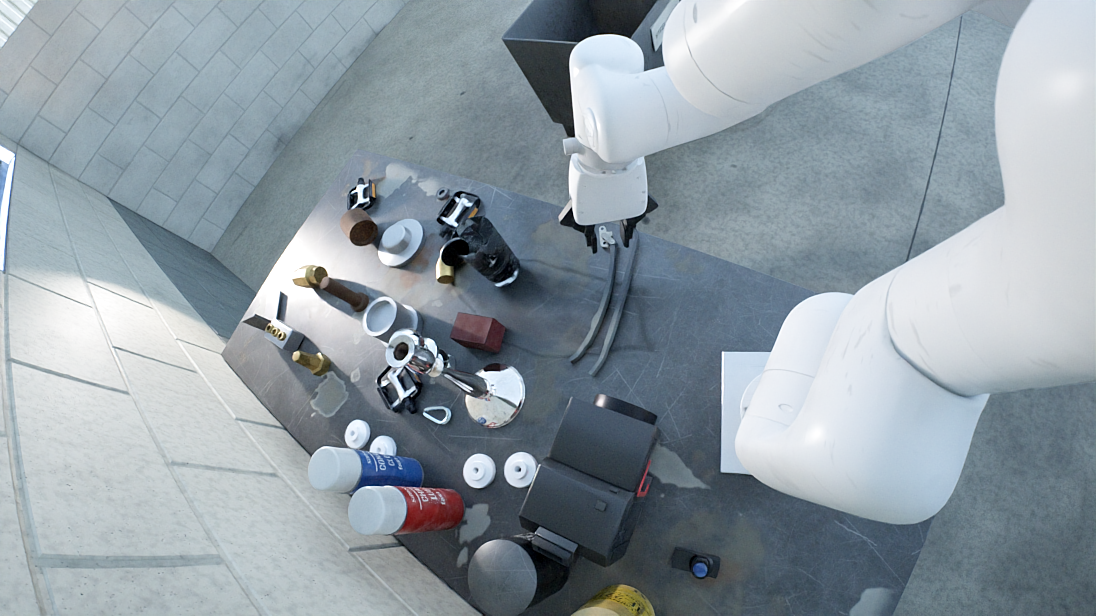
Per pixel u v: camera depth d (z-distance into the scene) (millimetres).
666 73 367
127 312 886
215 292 1758
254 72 2648
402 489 579
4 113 1533
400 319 801
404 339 527
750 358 632
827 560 512
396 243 910
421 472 732
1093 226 82
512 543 518
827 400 230
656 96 360
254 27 2512
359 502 532
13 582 214
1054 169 86
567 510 509
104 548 316
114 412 520
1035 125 87
